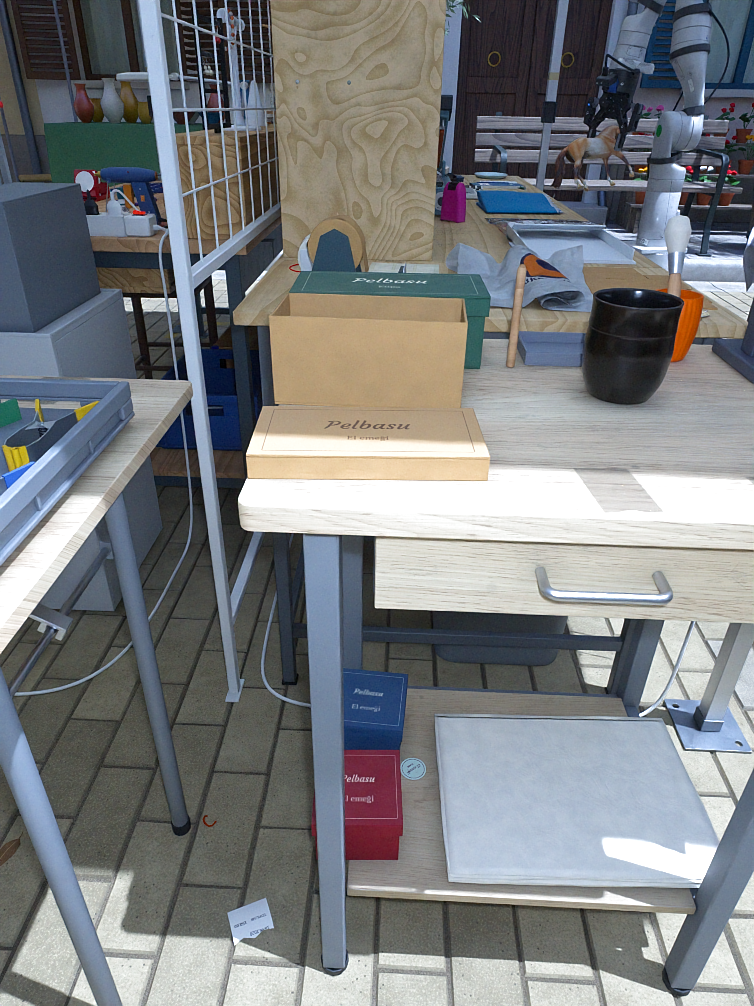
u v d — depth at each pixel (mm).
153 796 1136
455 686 1361
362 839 841
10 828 1088
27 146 6185
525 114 5988
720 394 712
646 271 1251
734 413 668
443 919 974
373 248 1300
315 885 1011
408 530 508
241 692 1340
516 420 646
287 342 640
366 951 933
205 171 1418
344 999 883
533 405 679
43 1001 875
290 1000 880
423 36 1126
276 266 1246
